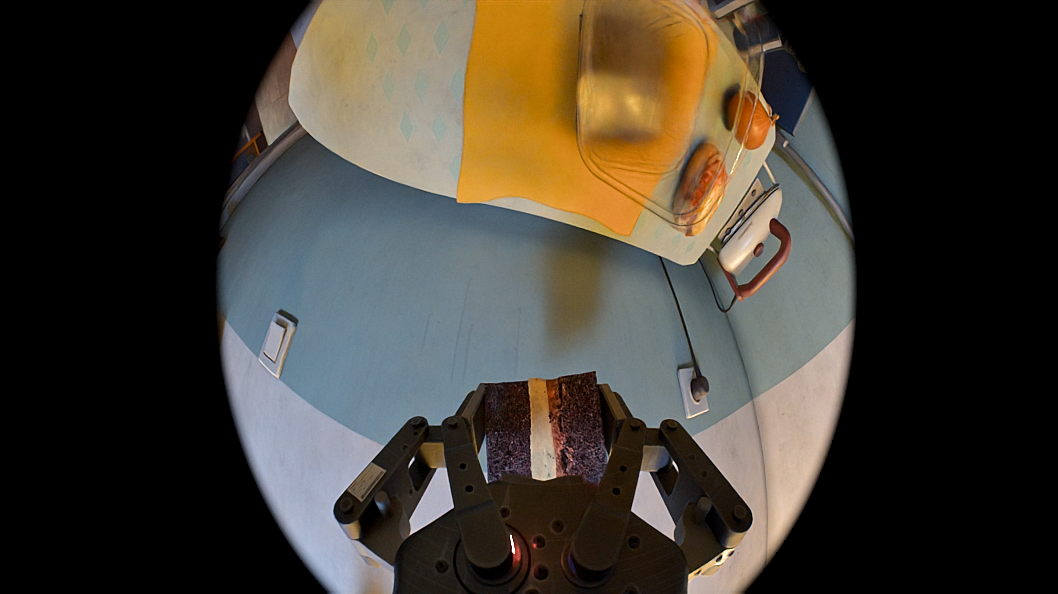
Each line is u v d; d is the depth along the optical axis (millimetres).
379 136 214
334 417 135
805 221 176
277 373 106
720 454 221
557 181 293
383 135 215
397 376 194
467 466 52
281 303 153
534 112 222
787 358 222
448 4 114
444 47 152
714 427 252
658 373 290
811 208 150
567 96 205
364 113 182
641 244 375
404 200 350
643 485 190
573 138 245
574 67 179
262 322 116
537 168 279
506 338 262
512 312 285
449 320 252
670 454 57
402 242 295
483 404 104
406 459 54
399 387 189
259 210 186
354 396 160
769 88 169
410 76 167
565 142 250
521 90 201
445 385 209
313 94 119
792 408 170
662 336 336
